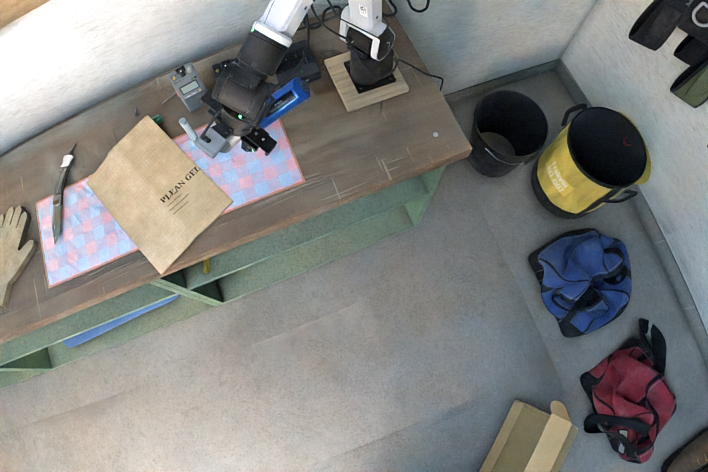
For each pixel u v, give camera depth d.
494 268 1.561
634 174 1.329
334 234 1.498
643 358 1.431
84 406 1.448
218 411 1.446
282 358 1.493
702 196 1.241
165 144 0.891
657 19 0.819
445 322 1.515
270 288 1.560
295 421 1.435
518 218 1.609
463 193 1.640
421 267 1.569
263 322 1.528
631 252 1.563
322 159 0.882
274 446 1.412
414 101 0.914
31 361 1.281
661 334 1.458
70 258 0.836
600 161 1.563
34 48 0.726
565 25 1.461
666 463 1.314
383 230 1.498
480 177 1.656
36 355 1.323
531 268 1.558
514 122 1.596
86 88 0.901
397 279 1.559
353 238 1.493
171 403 1.454
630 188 1.594
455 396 1.446
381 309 1.532
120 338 1.414
